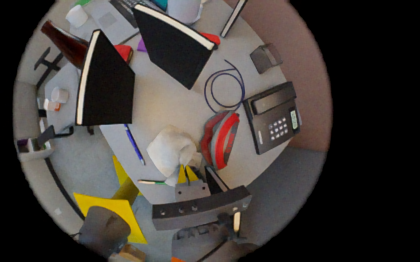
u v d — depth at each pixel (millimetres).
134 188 735
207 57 160
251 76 359
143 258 800
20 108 329
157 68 360
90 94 151
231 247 80
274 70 361
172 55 228
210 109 351
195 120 350
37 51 662
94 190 1027
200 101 353
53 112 619
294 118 281
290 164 377
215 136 274
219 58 362
